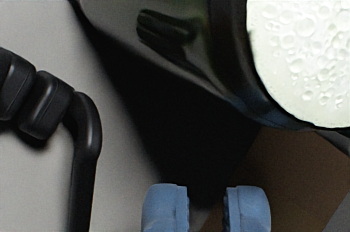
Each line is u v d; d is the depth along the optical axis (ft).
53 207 1.133
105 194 1.164
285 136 3.022
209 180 1.237
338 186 3.207
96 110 1.016
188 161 1.210
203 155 1.219
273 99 0.722
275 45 0.694
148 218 0.892
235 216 0.884
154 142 1.176
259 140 2.975
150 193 0.922
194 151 1.210
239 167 2.969
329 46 0.704
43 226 1.135
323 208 3.206
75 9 1.067
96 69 1.104
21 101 0.997
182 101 1.177
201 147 1.214
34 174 1.107
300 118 0.741
